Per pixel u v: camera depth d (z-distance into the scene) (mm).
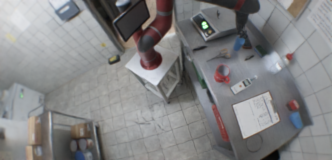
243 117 624
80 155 1201
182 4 1496
